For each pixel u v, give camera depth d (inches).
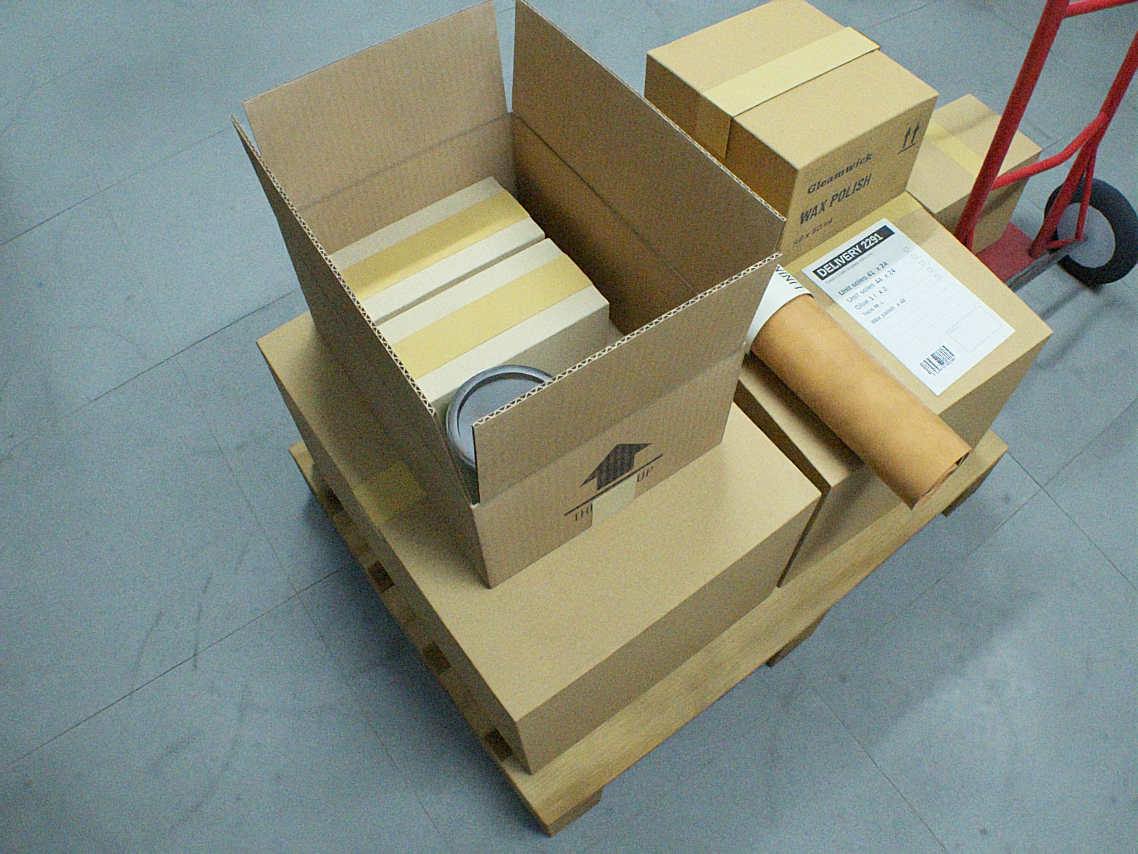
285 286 59.29
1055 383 55.36
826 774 42.73
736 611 39.82
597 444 28.09
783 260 39.13
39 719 43.34
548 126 33.66
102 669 45.06
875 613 47.29
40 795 41.14
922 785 42.25
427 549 32.49
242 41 74.88
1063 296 59.35
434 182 36.00
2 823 40.15
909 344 37.47
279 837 40.83
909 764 42.86
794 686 45.21
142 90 71.59
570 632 30.88
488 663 30.26
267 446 52.68
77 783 41.64
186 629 46.49
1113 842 40.04
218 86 71.38
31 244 61.98
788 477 34.10
